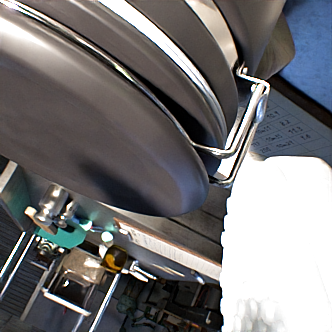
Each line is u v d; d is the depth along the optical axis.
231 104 0.113
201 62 0.097
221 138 0.109
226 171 0.547
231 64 0.115
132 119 0.085
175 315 6.829
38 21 0.083
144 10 0.087
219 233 1.003
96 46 0.086
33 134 0.127
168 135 0.090
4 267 1.715
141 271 1.602
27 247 2.291
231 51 0.113
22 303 7.709
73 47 0.078
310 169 0.053
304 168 0.053
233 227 0.069
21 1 0.085
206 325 4.845
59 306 7.907
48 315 7.825
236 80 0.119
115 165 0.119
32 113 0.109
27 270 7.845
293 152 0.427
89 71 0.079
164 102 0.097
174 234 0.944
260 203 0.052
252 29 0.113
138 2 0.086
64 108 0.096
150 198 0.135
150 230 0.949
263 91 0.114
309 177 0.052
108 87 0.081
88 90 0.081
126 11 0.084
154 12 0.088
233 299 0.065
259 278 0.051
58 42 0.077
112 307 8.142
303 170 0.053
